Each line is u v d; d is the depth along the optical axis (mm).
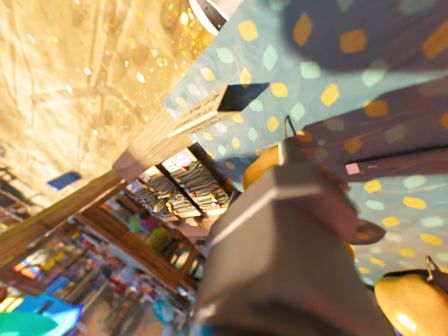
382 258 215
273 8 116
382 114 127
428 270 187
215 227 124
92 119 1815
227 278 74
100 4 1001
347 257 69
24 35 1431
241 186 245
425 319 180
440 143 125
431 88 110
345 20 107
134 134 1667
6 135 3400
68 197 461
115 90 1389
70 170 3276
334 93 130
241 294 57
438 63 104
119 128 1711
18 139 3281
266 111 161
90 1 1016
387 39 105
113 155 2147
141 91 1276
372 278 246
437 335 176
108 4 978
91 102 1630
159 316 4320
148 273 1519
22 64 1698
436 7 94
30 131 2777
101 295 7048
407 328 189
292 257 54
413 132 126
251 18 124
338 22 108
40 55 1506
